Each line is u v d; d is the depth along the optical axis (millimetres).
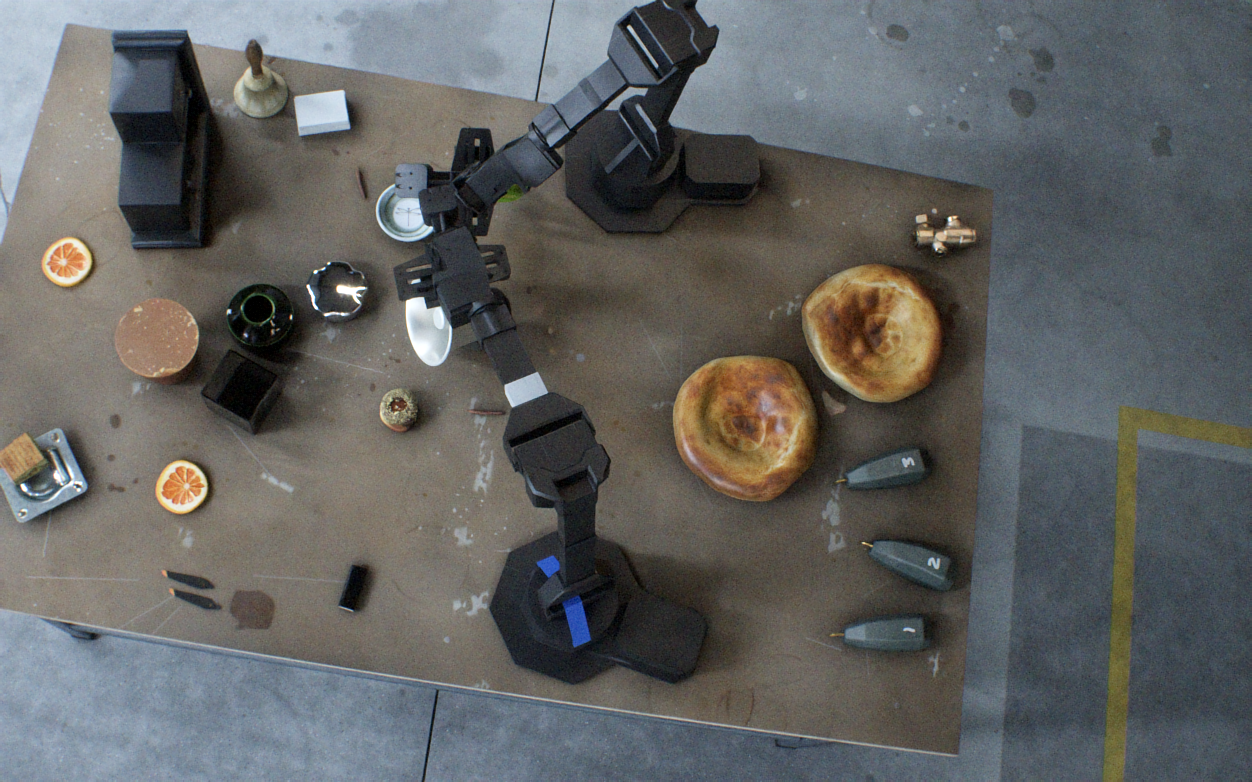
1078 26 3364
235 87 2147
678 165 2207
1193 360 3157
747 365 2103
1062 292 3155
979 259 2248
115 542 1940
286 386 2035
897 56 3264
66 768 2587
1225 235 3262
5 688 2610
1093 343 3132
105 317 2025
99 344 2013
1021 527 2987
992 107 3263
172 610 1926
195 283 2058
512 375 1680
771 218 2216
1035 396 3075
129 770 2604
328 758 2663
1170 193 3271
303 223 2107
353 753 2673
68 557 1925
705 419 2077
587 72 3138
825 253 2213
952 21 3314
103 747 2608
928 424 2158
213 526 1966
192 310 2046
